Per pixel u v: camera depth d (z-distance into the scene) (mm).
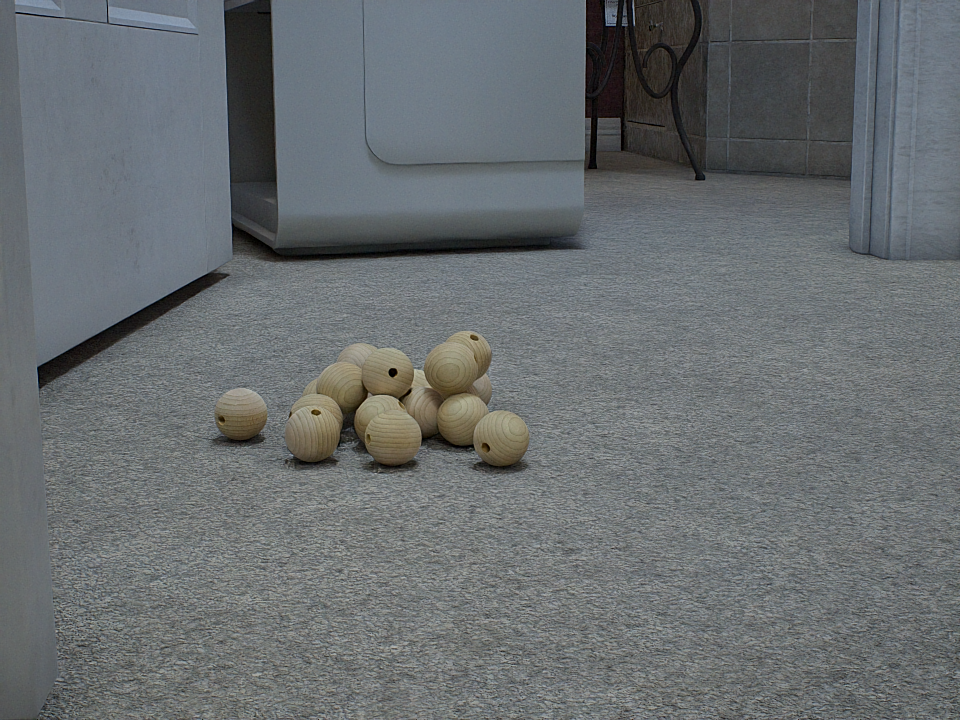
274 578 599
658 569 607
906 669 502
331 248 1711
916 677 495
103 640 532
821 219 2112
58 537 653
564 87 1692
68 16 1013
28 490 428
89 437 837
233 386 976
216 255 1460
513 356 1076
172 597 577
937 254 1636
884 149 1633
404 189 1657
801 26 2952
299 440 766
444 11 1630
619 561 618
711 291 1400
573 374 1010
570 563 616
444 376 803
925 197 1623
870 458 782
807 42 2949
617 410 899
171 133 1288
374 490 727
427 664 510
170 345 1128
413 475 754
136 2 1198
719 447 808
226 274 1541
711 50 3129
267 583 593
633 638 532
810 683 491
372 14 1605
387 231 1669
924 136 1611
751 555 624
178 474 758
